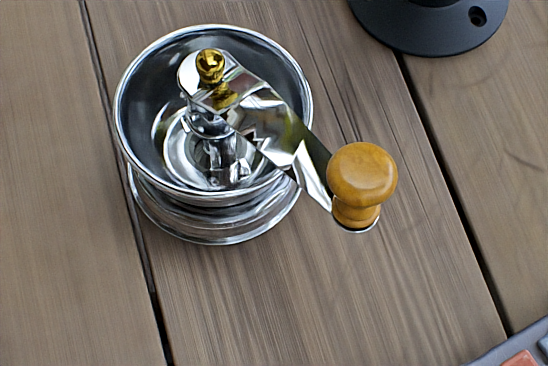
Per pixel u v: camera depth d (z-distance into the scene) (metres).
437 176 0.516
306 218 0.504
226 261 0.492
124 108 0.469
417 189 0.512
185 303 0.482
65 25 0.551
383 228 0.502
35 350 0.470
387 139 0.525
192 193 0.444
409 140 0.525
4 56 0.542
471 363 0.453
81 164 0.514
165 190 0.446
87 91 0.533
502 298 0.488
